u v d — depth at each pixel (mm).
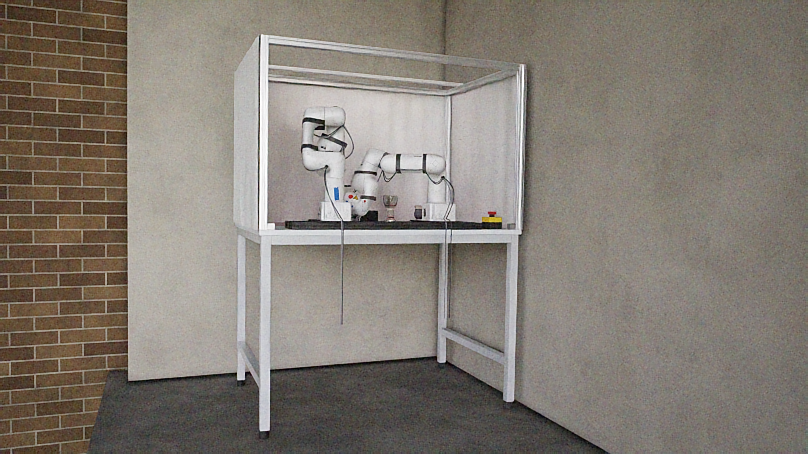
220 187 3231
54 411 3258
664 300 2067
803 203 1618
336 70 3427
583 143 2461
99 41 3253
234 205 3083
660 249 2083
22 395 3200
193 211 3188
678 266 2011
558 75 2614
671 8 2036
